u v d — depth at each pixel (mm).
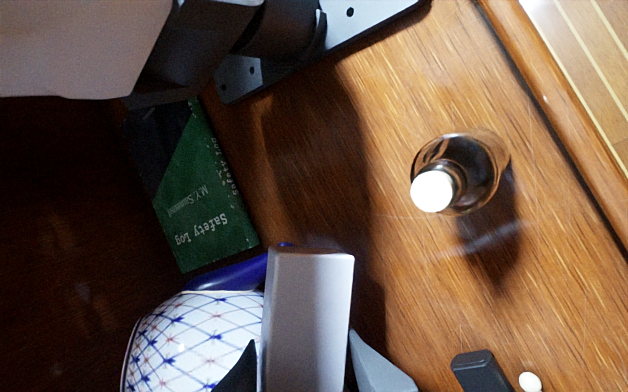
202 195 349
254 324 266
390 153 233
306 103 264
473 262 218
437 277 235
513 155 190
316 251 225
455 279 228
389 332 272
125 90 143
